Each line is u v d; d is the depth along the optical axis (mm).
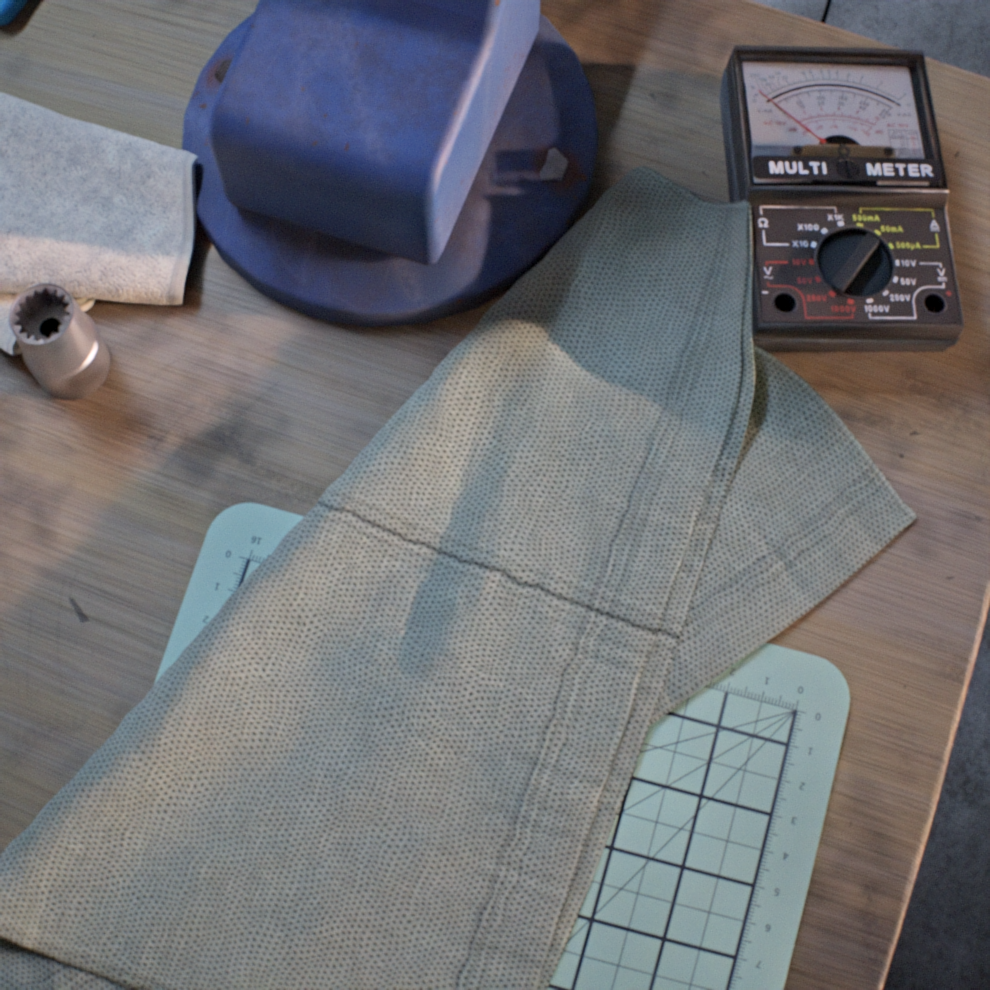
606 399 551
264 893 487
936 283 537
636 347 558
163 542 538
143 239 572
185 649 513
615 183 588
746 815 499
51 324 538
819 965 483
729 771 504
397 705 507
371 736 505
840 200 546
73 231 572
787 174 545
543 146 571
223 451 550
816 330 534
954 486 542
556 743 504
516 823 496
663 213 576
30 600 530
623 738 506
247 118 512
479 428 546
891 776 505
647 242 571
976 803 1382
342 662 514
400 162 505
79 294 561
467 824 496
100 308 571
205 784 499
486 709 508
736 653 516
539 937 483
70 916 483
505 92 561
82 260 562
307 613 519
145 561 535
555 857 493
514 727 506
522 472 540
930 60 610
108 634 526
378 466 534
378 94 510
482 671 512
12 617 528
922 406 554
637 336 560
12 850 487
